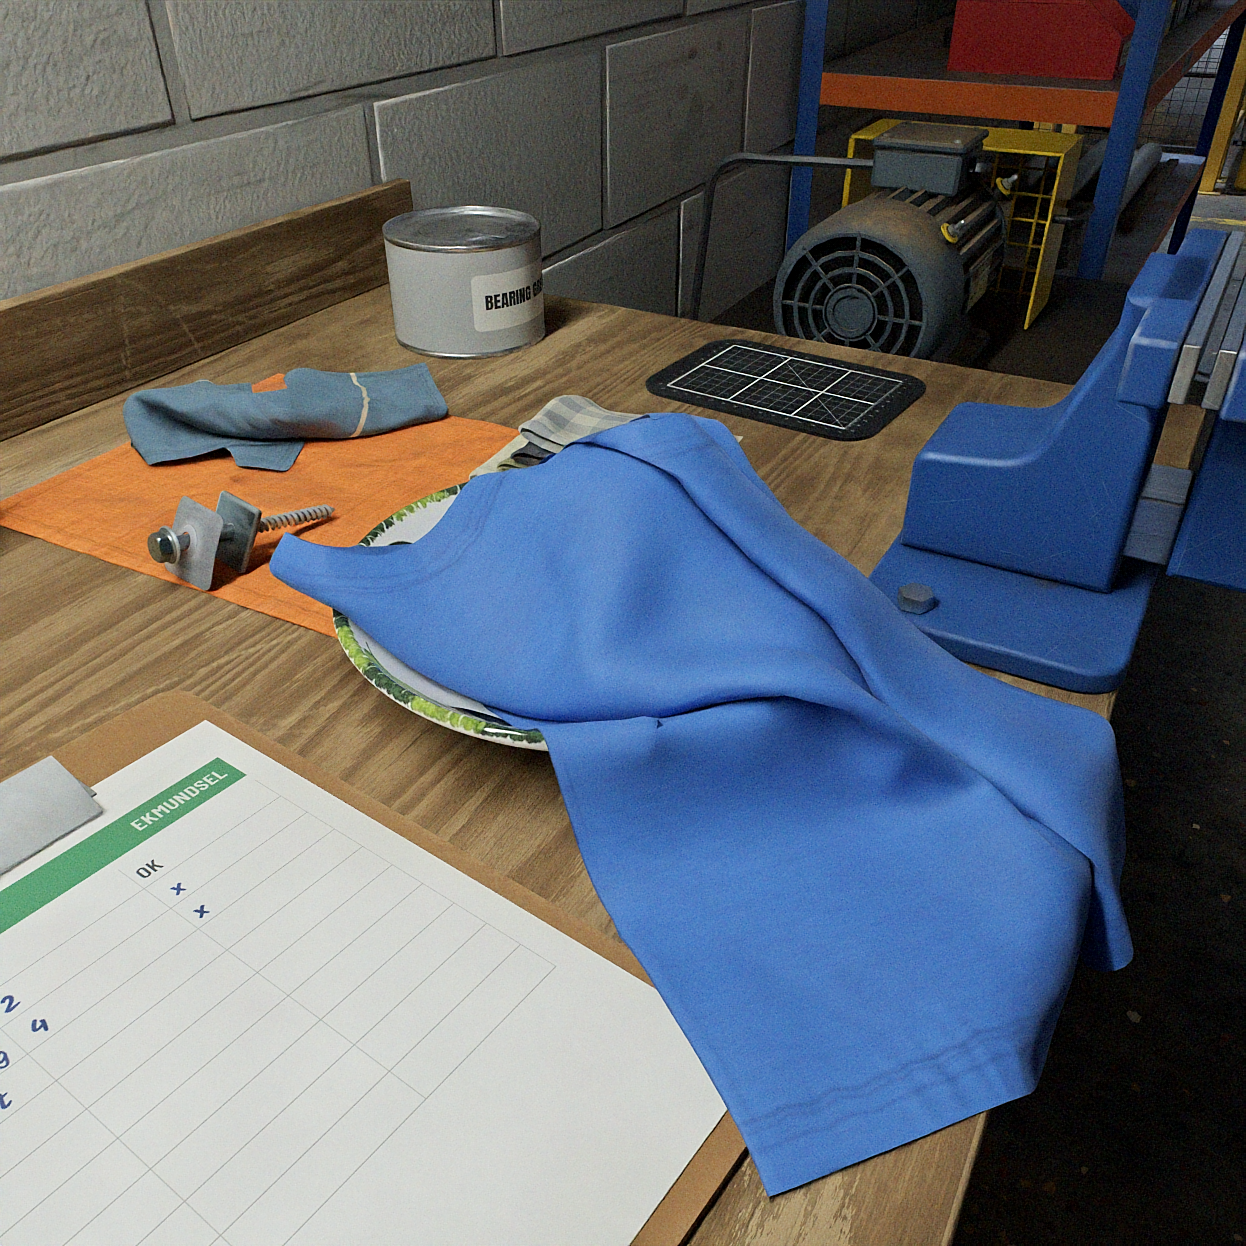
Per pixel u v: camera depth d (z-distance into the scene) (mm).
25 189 734
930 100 1692
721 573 474
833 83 1745
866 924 404
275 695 519
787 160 1274
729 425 772
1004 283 1559
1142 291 497
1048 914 407
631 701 446
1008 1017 372
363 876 420
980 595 565
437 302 852
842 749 449
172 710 504
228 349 890
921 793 448
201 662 541
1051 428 540
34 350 747
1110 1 1730
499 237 858
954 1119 343
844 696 430
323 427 731
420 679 482
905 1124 341
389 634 476
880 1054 360
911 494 587
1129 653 525
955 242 1187
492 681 475
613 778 418
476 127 1116
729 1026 364
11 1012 372
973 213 1255
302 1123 338
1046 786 447
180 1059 357
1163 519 549
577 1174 325
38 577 605
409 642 476
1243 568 527
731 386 823
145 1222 315
